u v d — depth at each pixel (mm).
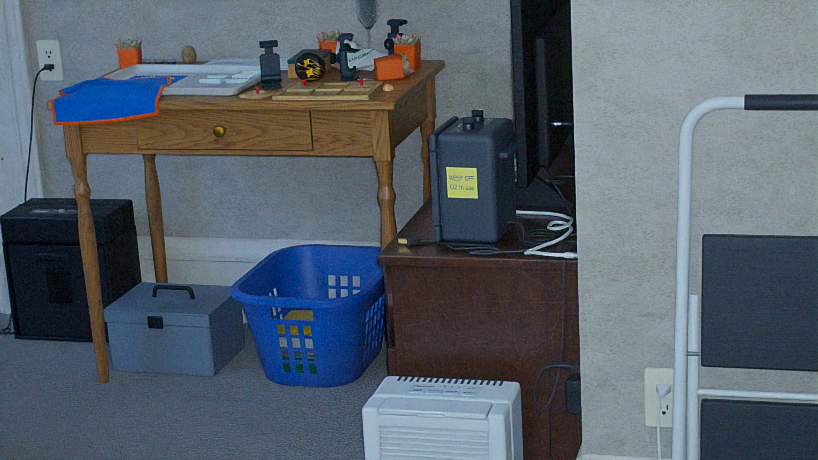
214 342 4082
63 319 4376
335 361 3942
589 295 2866
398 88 3776
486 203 3091
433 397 3002
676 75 2713
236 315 4213
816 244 2682
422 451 2976
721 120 2716
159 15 4287
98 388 4057
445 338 3138
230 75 4028
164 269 4417
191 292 4155
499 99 4115
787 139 2697
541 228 3166
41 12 4373
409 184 4245
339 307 3872
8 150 4504
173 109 3784
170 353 4102
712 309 2744
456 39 4098
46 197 4527
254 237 4405
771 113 2691
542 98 3317
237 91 3804
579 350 3074
